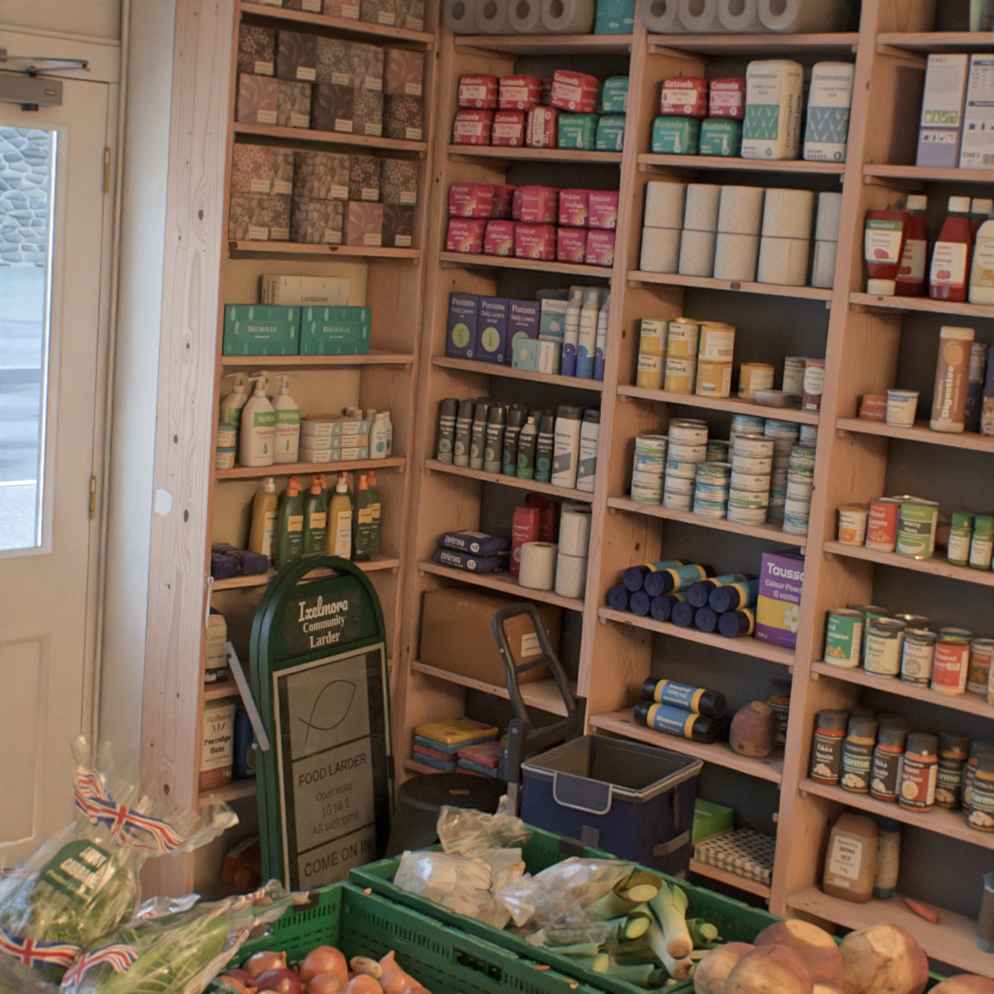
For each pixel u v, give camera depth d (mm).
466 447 4580
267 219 4215
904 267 3819
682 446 4138
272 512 4466
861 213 3794
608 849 3869
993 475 3860
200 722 4298
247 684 4392
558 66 4573
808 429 4017
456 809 4286
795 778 3967
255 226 4192
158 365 4297
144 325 4322
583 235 4323
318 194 4313
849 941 2638
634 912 2803
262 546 4464
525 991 2639
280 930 2797
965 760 3827
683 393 4134
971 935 3856
